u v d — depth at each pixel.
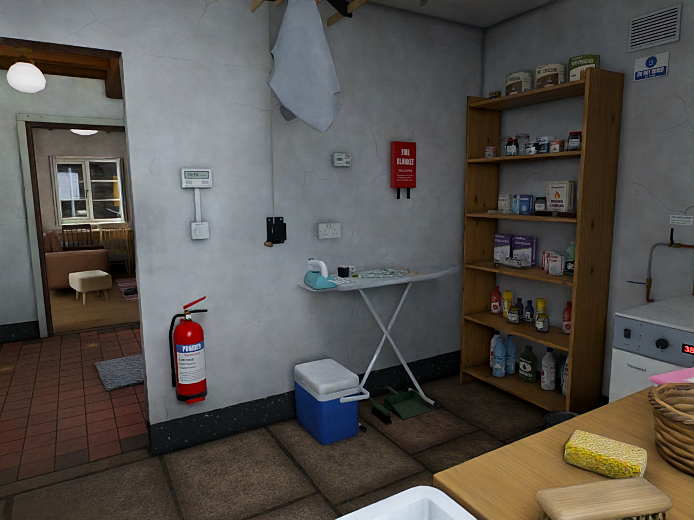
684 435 0.739
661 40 2.293
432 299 3.304
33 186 4.292
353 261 2.933
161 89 2.261
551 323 2.978
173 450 2.506
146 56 2.212
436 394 3.151
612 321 2.633
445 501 0.703
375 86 2.862
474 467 0.771
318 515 1.992
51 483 2.232
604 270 2.587
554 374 2.901
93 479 2.257
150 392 2.404
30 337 4.424
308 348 2.845
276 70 1.966
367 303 2.737
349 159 2.794
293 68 1.925
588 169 2.406
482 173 3.152
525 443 0.842
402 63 2.943
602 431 0.881
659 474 0.748
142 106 2.229
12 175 4.204
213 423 2.596
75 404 3.055
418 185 3.119
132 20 2.168
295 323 2.779
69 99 4.352
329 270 2.853
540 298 2.944
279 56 1.947
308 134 2.678
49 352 4.055
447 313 3.395
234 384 2.632
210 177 2.398
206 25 2.331
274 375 2.750
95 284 5.763
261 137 2.541
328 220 2.812
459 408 2.947
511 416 2.836
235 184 2.500
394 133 2.975
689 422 0.720
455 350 3.482
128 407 3.005
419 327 3.272
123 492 2.157
